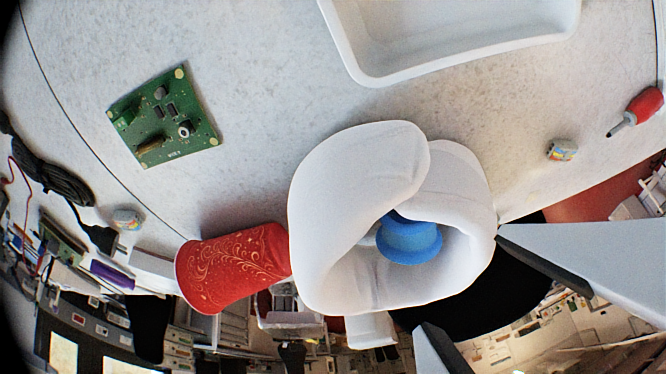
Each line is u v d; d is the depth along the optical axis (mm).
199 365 1368
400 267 226
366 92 131
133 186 117
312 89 121
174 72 81
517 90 152
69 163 65
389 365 6973
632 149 274
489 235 149
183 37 73
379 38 107
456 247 204
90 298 559
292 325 1123
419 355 53
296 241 117
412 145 118
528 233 56
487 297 428
